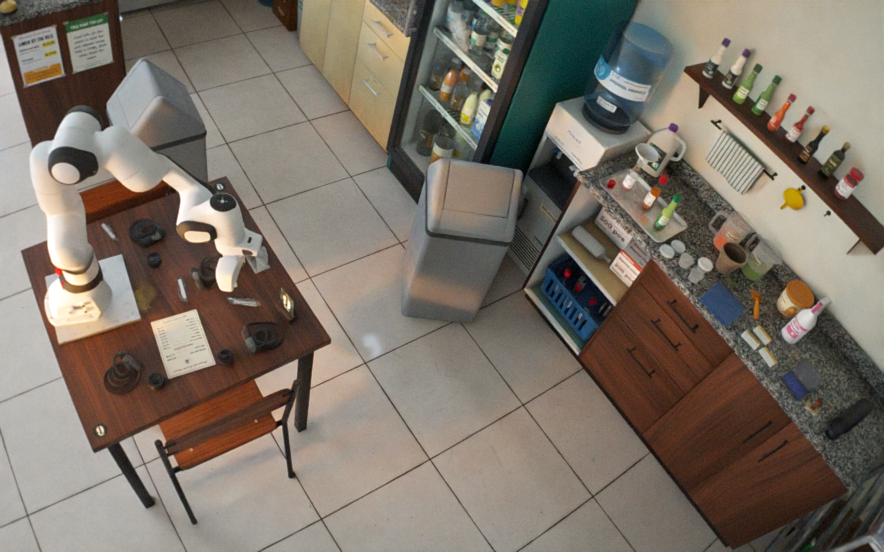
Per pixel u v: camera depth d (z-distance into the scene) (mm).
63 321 1768
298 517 2334
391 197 3462
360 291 3044
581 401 2946
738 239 2368
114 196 2110
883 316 2109
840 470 1927
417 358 2893
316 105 3795
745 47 2221
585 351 2921
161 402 1727
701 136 2547
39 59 2625
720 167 2469
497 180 2506
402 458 2585
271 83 3836
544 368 3014
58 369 2431
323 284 3019
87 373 1716
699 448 2505
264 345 1883
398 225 3351
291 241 3130
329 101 3844
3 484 2083
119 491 2209
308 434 2553
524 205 3073
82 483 2184
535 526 2524
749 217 2490
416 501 2484
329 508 2386
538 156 2912
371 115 3506
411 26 2920
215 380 1812
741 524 2426
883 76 1819
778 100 2193
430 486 2537
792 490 2152
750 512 2365
